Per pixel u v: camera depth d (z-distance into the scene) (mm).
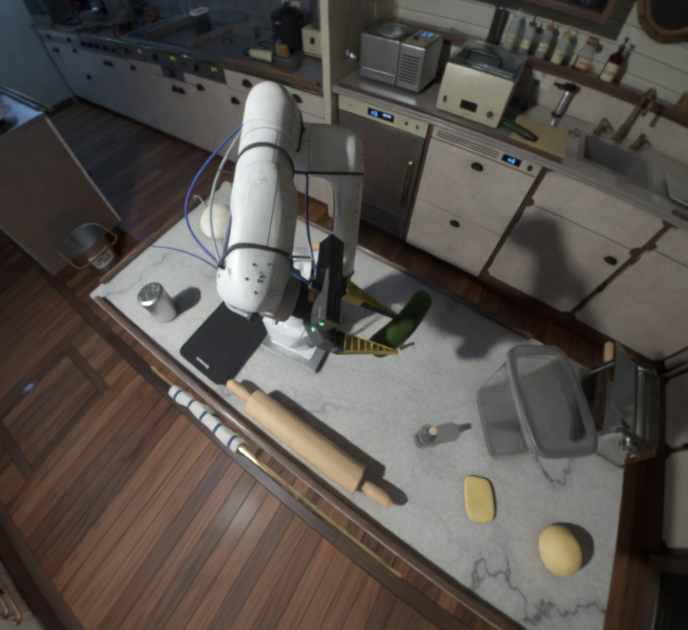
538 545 546
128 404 1578
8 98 1634
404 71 1475
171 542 1264
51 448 1444
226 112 2180
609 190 1180
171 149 2883
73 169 1759
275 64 1793
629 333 1597
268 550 1262
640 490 1371
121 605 1134
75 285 1995
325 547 1272
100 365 1691
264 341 752
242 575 1212
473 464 625
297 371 730
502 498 590
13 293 1956
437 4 1624
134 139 3001
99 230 1974
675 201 1138
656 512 1252
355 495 594
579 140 1354
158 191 2531
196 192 2520
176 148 2892
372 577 1217
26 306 1900
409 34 1518
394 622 1137
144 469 1415
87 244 2008
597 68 1416
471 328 798
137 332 757
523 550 543
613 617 1112
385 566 622
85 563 1202
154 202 2453
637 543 1252
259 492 1380
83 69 2883
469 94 1315
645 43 1224
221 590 1182
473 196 1611
